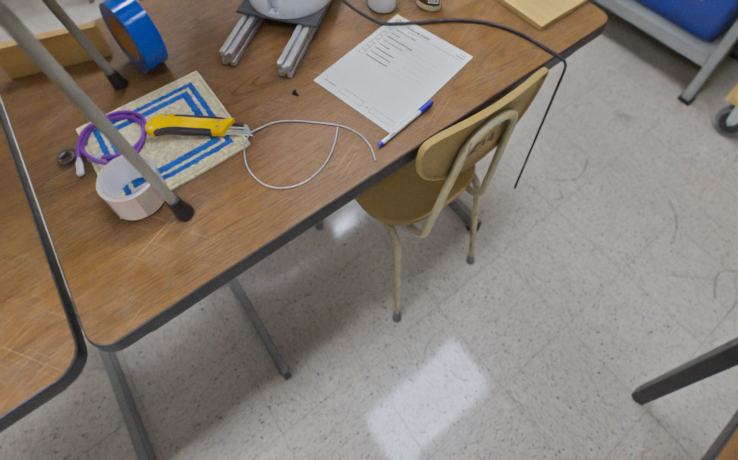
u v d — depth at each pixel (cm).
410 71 88.9
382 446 121.0
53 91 86.3
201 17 98.5
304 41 90.3
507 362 132.7
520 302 142.6
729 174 169.4
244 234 69.3
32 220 70.8
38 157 77.6
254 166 76.4
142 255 67.4
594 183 167.3
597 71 200.2
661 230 156.5
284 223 70.3
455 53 91.8
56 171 75.9
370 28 96.3
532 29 96.0
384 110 83.2
